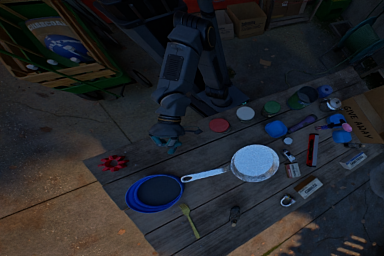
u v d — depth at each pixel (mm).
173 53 337
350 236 1458
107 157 449
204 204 495
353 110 626
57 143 1011
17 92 1003
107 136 1090
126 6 335
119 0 320
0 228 880
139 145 476
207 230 484
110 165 444
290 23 1658
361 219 1522
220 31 1334
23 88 1014
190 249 464
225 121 450
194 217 481
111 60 902
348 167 622
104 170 427
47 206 947
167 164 487
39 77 703
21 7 838
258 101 609
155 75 1246
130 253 1013
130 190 433
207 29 362
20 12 855
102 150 1068
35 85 1033
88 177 1023
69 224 959
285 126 572
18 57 568
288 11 1599
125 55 1212
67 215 964
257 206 538
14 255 877
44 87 1044
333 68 1772
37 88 1033
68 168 1004
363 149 707
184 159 502
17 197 920
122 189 445
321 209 1427
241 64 1468
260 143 581
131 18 361
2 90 985
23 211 916
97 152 1059
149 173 470
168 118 365
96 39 923
